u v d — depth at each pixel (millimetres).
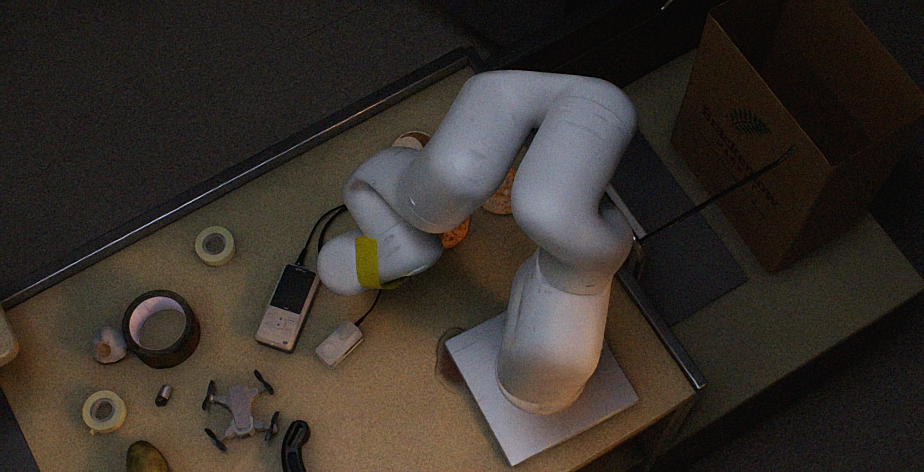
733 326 2131
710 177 2185
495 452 1686
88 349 1751
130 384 1730
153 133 2859
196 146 2845
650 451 2023
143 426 1707
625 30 1893
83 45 2954
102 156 2838
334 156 1863
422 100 1898
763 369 2101
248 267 1796
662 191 2223
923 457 2542
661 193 2221
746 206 2110
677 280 2157
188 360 1743
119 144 2850
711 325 2132
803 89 2129
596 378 1706
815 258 2177
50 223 2775
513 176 1822
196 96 2895
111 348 1708
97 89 2907
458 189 1231
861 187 1982
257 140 2848
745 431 2569
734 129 2003
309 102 2885
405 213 1345
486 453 1685
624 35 2138
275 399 1719
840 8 1906
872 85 1933
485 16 2521
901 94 1875
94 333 1760
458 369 1716
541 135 1188
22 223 2776
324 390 1723
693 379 1709
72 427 1708
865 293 2151
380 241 1472
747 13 1974
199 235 1795
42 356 1748
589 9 2012
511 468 1672
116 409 1697
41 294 1785
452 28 2957
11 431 1707
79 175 2821
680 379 1721
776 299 2149
